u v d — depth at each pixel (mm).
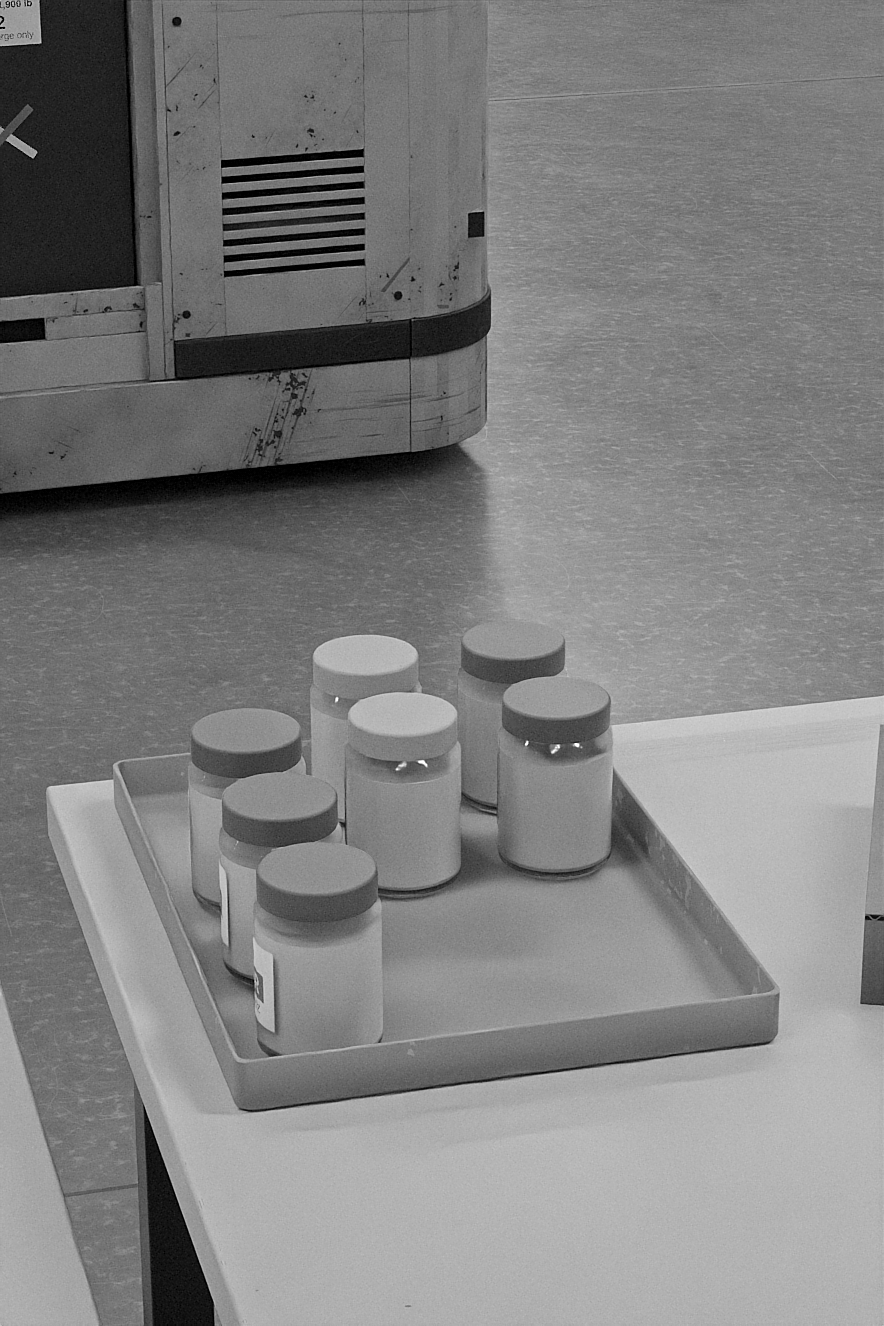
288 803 1776
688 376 5744
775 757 2087
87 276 5004
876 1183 1623
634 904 1894
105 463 5068
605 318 6062
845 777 2059
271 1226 1589
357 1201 1610
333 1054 1685
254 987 1727
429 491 5208
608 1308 1525
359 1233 1583
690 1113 1685
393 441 5196
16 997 3689
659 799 2030
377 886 1708
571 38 8258
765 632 4668
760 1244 1574
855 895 1910
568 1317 1518
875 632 4667
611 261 6409
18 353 4981
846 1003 1792
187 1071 1726
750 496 5184
